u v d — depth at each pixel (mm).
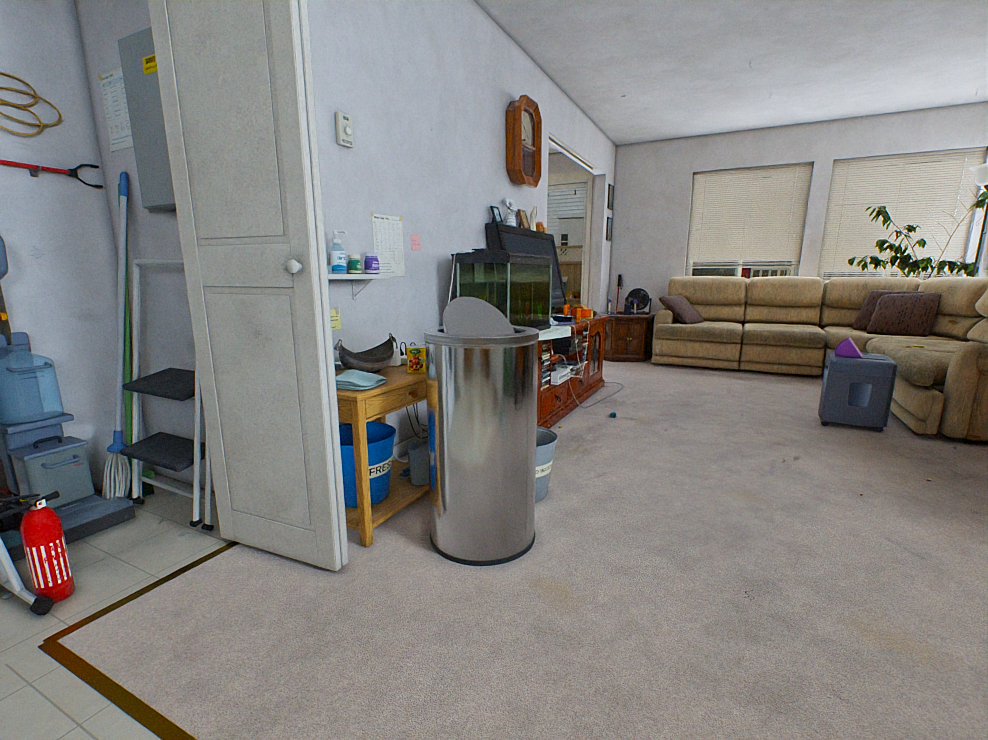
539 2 2699
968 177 4391
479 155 2903
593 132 4853
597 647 1214
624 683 1107
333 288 1971
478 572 1519
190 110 1354
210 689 1089
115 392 2124
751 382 4232
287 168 1261
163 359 2065
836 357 2943
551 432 2086
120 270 1922
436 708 1042
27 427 1686
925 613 1338
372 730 991
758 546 1668
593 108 4409
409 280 2415
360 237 2080
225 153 1335
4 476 1823
